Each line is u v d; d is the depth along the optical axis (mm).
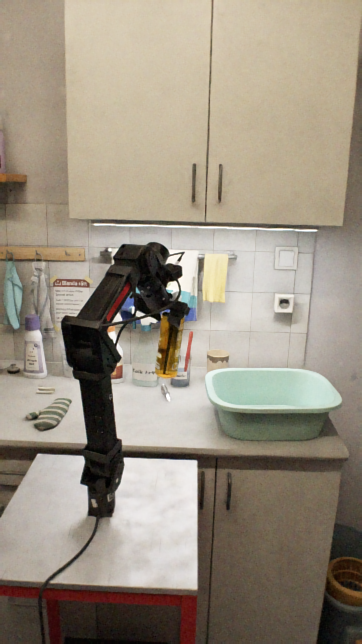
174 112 1344
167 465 1264
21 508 1077
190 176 1388
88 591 881
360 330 1834
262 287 1794
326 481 1353
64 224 1754
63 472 1220
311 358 1869
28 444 1315
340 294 1800
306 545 1411
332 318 1825
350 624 1598
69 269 1797
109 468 1038
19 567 907
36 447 1316
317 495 1365
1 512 1412
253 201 1402
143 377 1680
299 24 1275
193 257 1697
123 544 978
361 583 1764
